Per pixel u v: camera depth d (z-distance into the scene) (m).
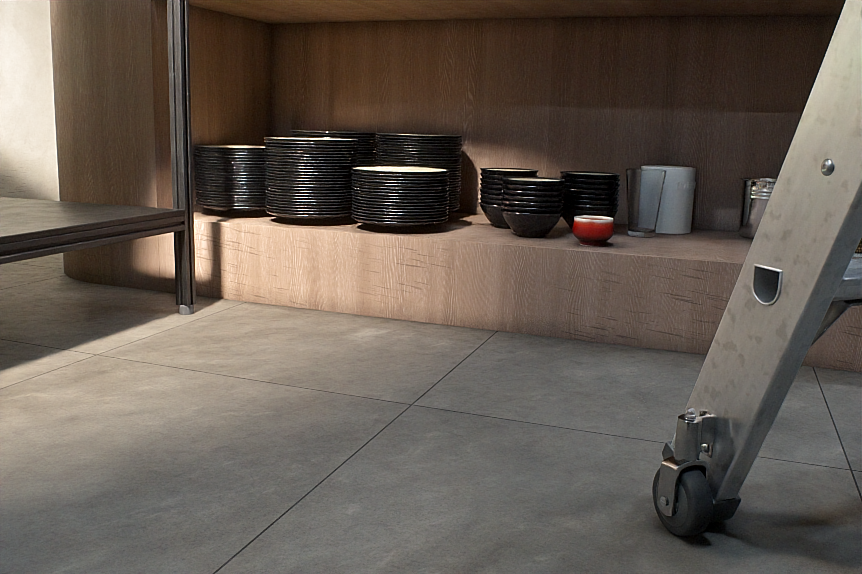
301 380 1.281
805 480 0.951
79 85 1.895
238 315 1.698
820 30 1.778
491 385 1.283
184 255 1.660
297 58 2.246
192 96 1.957
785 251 0.708
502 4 1.795
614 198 1.764
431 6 1.856
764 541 0.805
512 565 0.753
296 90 2.265
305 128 2.276
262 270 1.800
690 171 1.819
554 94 2.015
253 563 0.743
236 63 2.119
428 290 1.666
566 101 2.007
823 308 0.696
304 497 0.880
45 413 1.102
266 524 0.817
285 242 1.766
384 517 0.840
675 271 1.484
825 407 1.213
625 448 1.040
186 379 1.269
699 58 1.880
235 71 2.118
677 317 1.497
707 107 1.893
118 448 0.993
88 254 1.976
